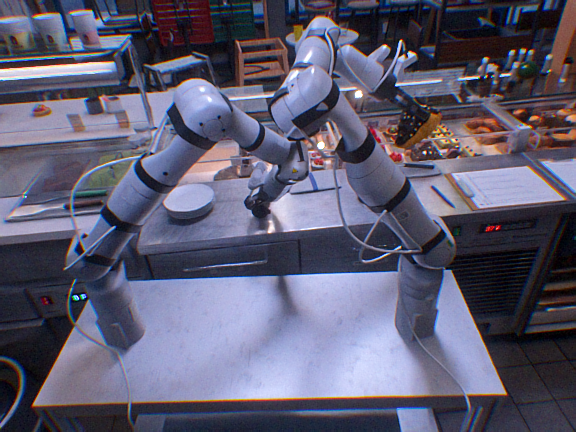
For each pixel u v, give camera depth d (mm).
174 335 1081
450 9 3070
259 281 1222
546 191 1358
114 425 1625
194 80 774
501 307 1701
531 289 1610
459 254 1427
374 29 4527
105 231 845
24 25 1396
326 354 1010
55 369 1019
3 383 1410
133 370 1004
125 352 1047
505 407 1599
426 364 974
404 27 5146
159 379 981
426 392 919
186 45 4619
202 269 1279
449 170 1505
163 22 4533
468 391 916
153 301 1182
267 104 4255
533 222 1365
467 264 1459
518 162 1523
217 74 5150
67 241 1252
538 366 1731
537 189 1370
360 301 1140
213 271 1345
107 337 1044
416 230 813
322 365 986
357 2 4547
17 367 1401
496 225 1358
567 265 1569
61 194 1347
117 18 4468
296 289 1189
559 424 1540
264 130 898
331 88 654
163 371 997
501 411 1587
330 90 651
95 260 869
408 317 998
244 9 4585
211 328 1093
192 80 774
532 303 1617
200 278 1358
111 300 965
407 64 982
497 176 1447
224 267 1282
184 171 815
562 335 1838
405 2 4407
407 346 1016
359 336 1047
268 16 4934
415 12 4521
